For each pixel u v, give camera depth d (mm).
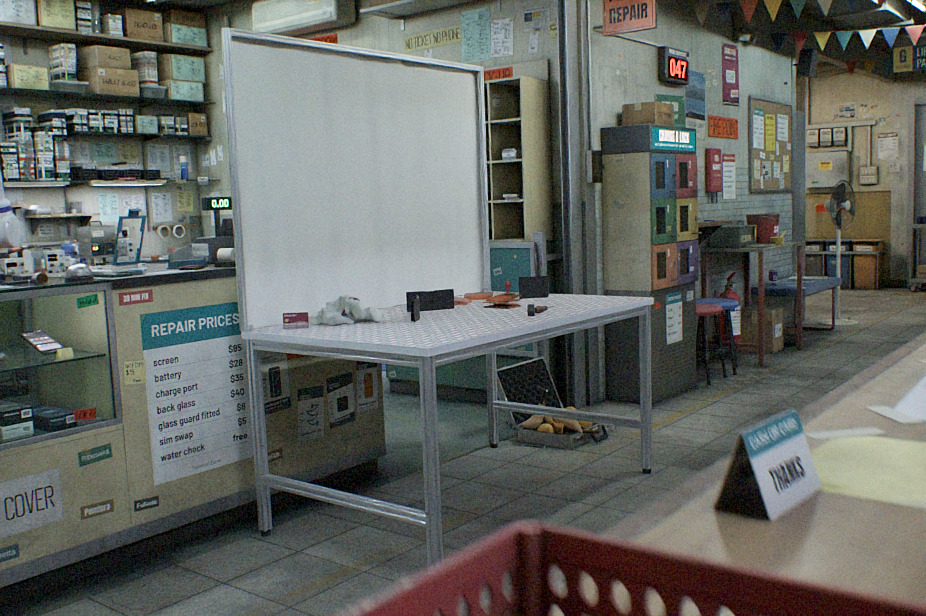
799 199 7712
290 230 3201
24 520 2584
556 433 4134
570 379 4878
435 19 5269
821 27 7845
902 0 6580
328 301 3365
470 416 4767
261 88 3074
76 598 2638
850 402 799
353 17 5609
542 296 3741
